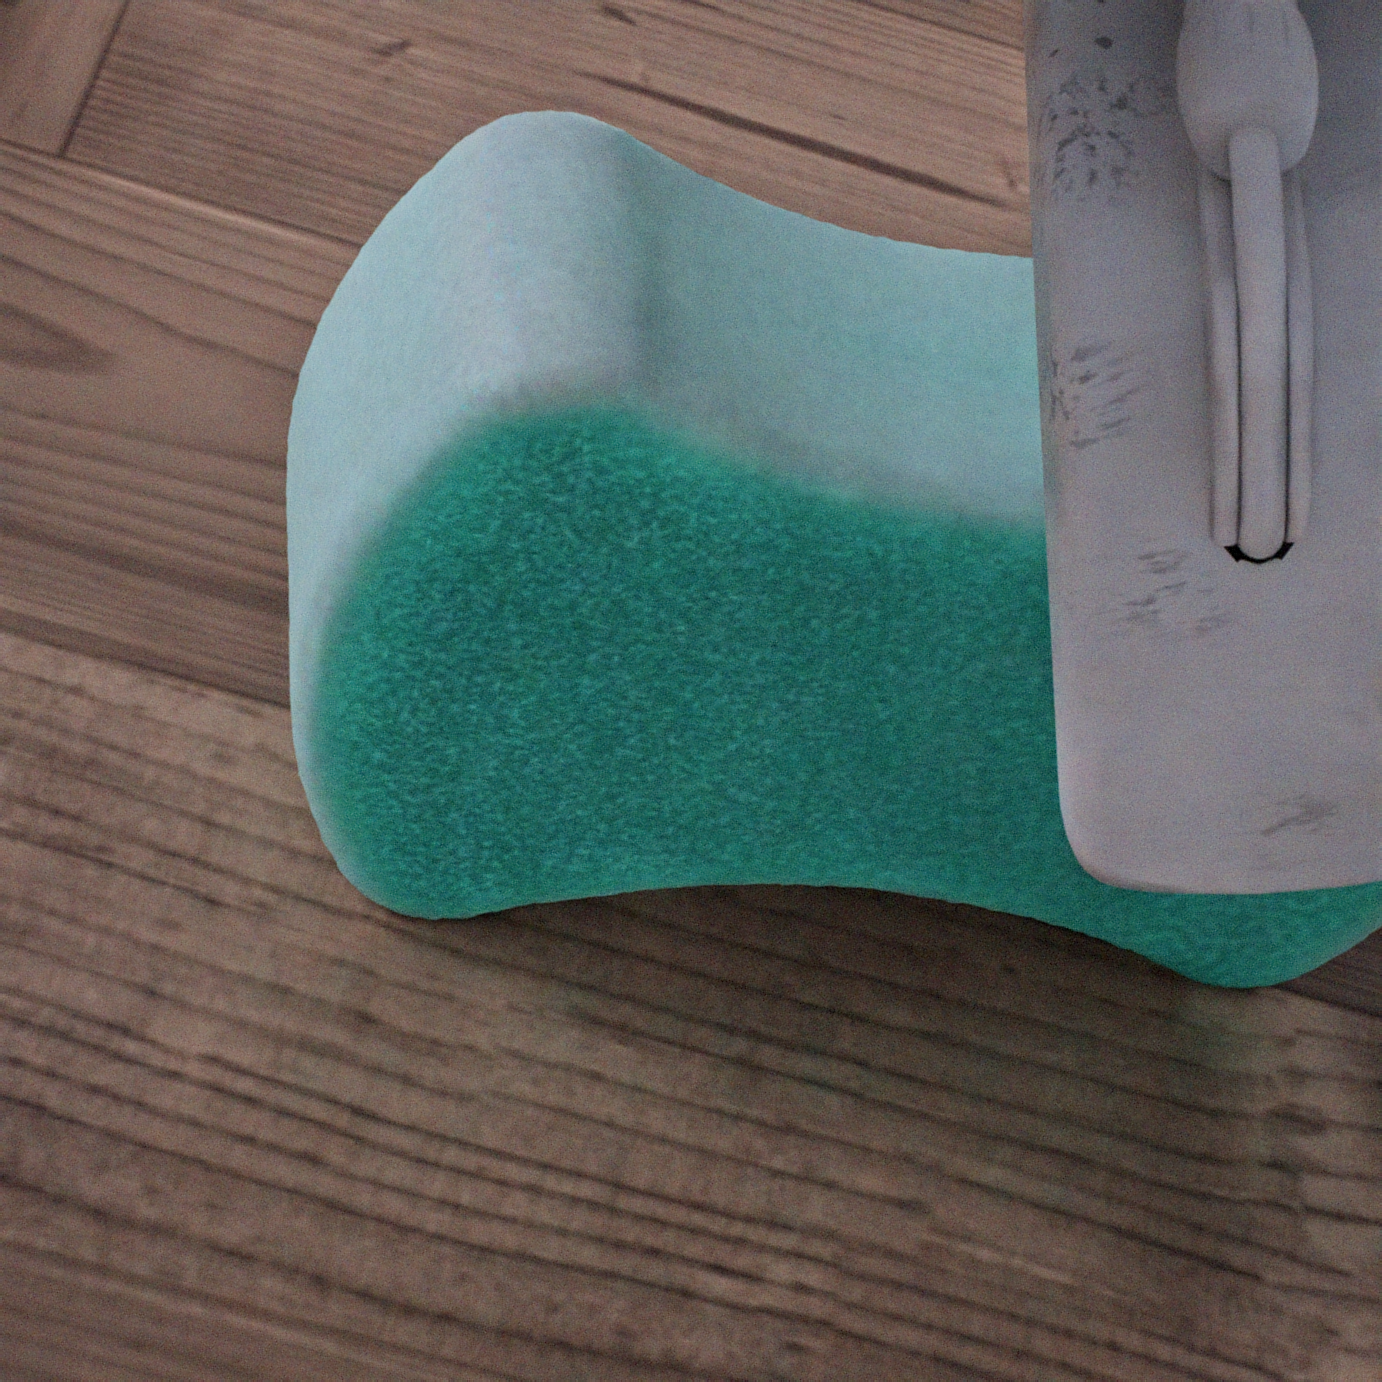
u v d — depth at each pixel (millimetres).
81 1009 472
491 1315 457
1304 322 323
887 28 631
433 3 609
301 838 497
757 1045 492
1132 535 347
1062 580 353
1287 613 351
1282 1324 482
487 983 489
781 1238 474
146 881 487
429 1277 459
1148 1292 481
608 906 501
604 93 605
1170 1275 483
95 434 534
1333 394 339
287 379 549
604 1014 490
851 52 625
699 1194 475
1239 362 325
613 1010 490
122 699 505
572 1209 470
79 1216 454
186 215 566
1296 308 322
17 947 476
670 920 502
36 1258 449
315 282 563
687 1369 459
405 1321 454
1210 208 330
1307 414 328
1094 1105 498
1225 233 327
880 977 503
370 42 600
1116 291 339
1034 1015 505
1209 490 344
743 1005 495
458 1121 474
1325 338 338
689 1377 458
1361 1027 517
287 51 594
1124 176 344
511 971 491
